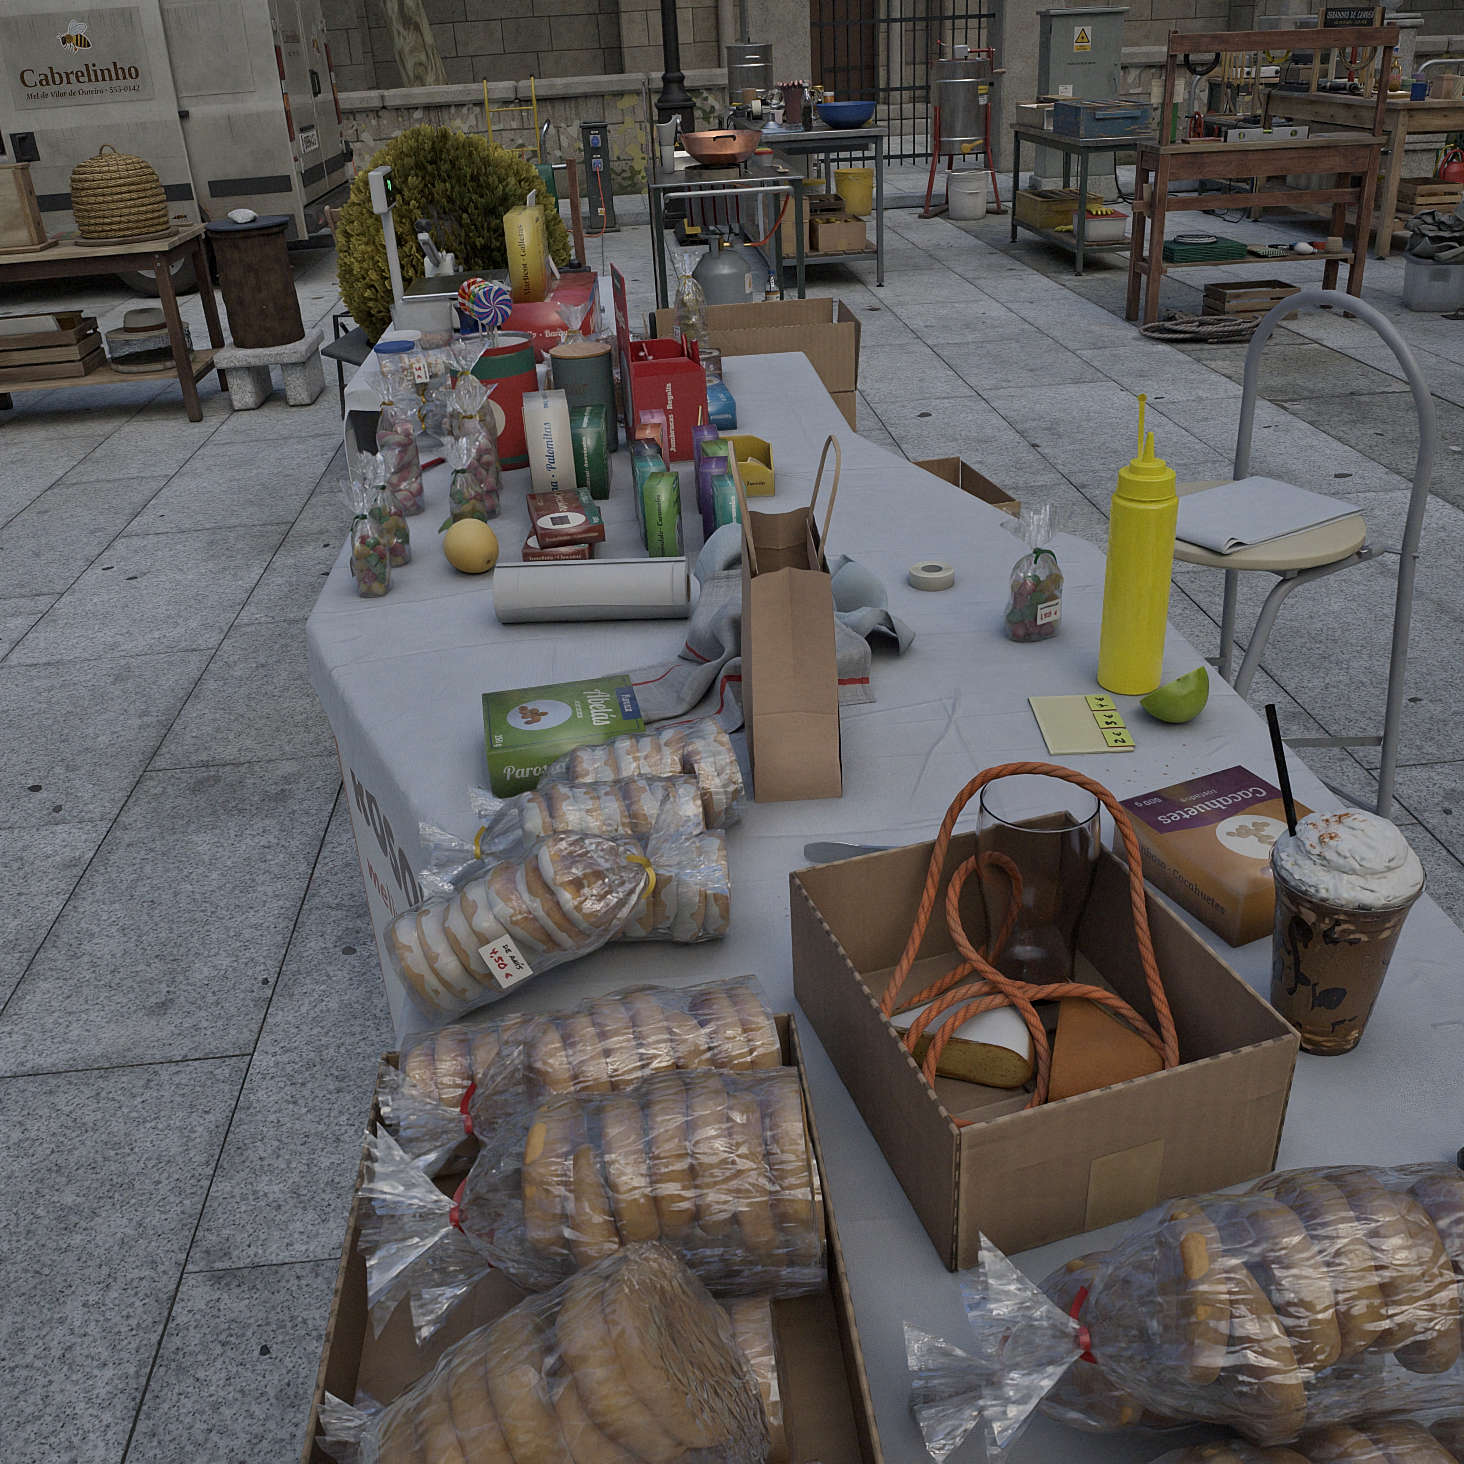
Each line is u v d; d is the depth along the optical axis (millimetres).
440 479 2196
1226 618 2236
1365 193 6187
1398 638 1914
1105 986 975
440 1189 834
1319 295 1836
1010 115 11689
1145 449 1303
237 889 2533
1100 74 10164
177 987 2275
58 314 5813
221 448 5347
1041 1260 774
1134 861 901
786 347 2952
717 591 1504
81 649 3602
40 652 3599
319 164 9176
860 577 1534
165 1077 2076
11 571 4190
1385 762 2012
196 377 5766
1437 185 7737
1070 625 1559
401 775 1335
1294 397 5233
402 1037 979
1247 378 2031
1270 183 9580
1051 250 8609
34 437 5685
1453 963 988
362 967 2301
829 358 2973
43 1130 1983
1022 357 6017
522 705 1333
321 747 3028
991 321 6740
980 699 1405
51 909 2501
